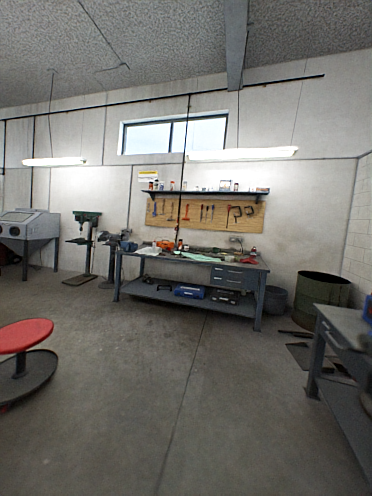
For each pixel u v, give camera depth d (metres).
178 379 1.299
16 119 3.801
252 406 1.138
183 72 2.681
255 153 2.030
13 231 2.931
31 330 1.199
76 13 1.963
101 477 0.797
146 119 3.030
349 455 0.920
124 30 2.116
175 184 2.894
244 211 2.604
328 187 2.329
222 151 2.122
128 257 3.181
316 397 1.216
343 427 0.915
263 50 2.269
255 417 1.075
